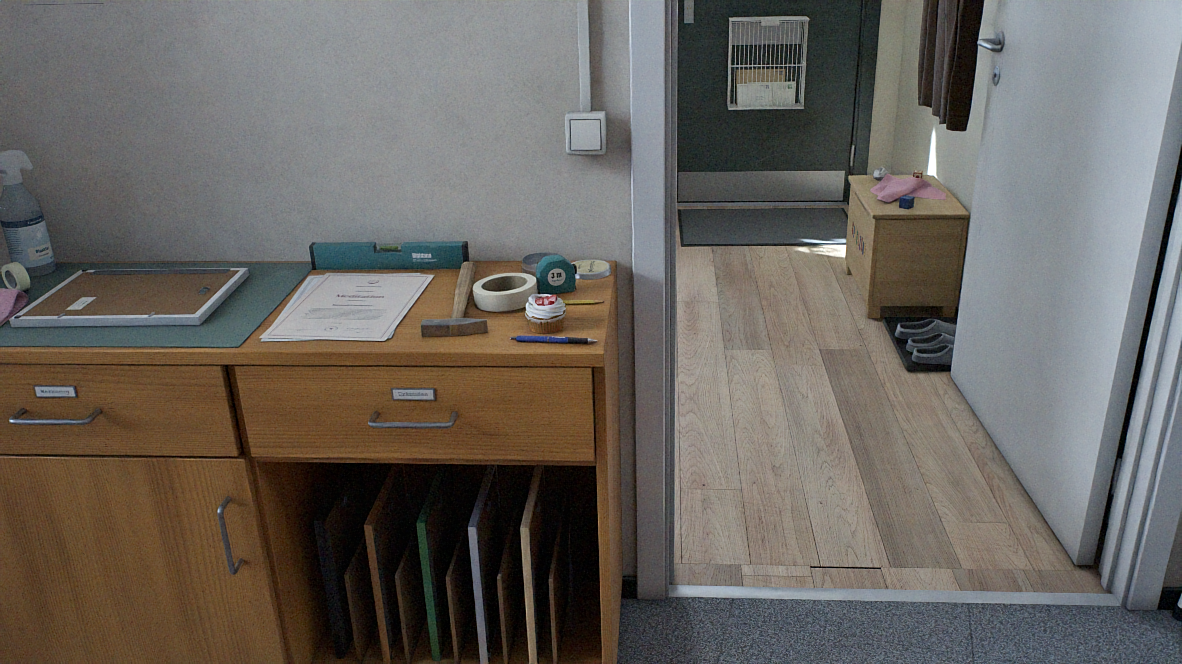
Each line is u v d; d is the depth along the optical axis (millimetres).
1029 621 2110
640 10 1703
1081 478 2232
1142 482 2047
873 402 3021
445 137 1829
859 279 3728
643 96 1761
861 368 3236
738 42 4629
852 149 4778
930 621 2117
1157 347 1962
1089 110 2172
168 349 1569
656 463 2061
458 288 1727
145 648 1818
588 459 1598
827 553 2342
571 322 1629
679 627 2120
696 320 3630
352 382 1569
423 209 1887
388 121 1823
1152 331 2007
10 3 1781
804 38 4587
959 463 2692
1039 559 2302
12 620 1811
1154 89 1900
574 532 2146
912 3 4399
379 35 1762
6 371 1601
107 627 1803
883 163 4808
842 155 4817
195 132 1855
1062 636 2065
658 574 2173
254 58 1793
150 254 1960
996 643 2051
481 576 1830
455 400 1570
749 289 3899
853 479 2632
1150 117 1916
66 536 1726
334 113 1824
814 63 4653
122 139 1869
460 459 1634
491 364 1538
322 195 1889
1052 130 2365
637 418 2021
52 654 1838
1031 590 2202
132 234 1945
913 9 4381
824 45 4617
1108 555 2177
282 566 1775
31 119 1864
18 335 1630
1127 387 2085
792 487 2604
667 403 2019
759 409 2998
